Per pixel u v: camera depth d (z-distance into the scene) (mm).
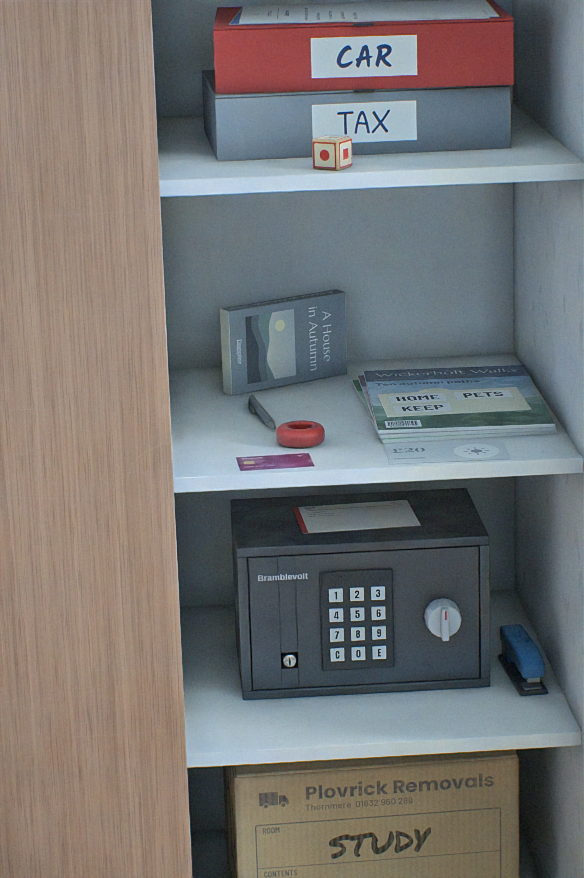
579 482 2631
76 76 2385
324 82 2578
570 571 2719
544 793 2994
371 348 3059
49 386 2476
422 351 3065
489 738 2686
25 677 2567
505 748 2691
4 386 2472
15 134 2398
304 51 2568
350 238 3016
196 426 2772
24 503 2511
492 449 2638
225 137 2580
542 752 2995
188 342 3040
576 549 2671
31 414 2483
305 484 2583
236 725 2740
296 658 2906
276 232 3006
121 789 2614
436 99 2593
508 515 3139
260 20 2607
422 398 2804
